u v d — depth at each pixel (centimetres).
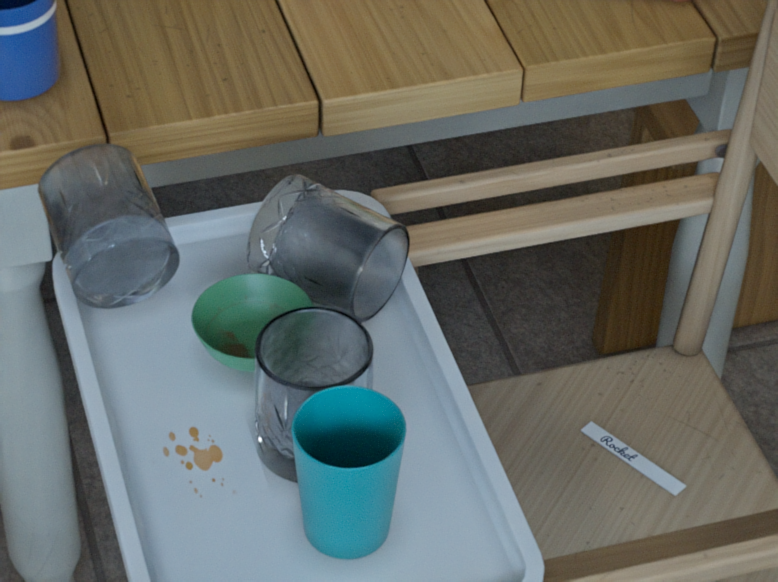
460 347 249.8
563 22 173.5
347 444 132.3
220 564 130.8
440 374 143.2
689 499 159.7
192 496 135.0
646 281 242.4
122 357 144.4
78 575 221.8
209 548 131.8
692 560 131.0
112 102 163.4
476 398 167.1
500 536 133.2
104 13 172.4
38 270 178.2
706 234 163.6
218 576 130.1
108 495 134.1
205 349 145.3
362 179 273.0
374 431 130.9
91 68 166.7
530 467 161.7
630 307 244.8
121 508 132.2
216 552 131.5
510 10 174.6
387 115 167.4
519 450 163.0
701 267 165.5
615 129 282.6
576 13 174.5
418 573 130.8
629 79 173.0
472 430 138.3
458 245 157.0
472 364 247.7
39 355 184.6
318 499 127.1
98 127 161.0
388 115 167.4
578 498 159.4
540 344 250.6
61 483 197.0
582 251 263.6
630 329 247.7
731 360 249.6
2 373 184.6
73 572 222.1
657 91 187.0
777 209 240.4
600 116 284.7
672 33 172.8
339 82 166.3
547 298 256.8
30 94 162.8
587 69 170.7
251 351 144.1
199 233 153.9
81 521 227.5
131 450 137.9
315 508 128.2
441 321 253.1
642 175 229.6
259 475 136.6
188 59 168.0
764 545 132.1
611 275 241.3
